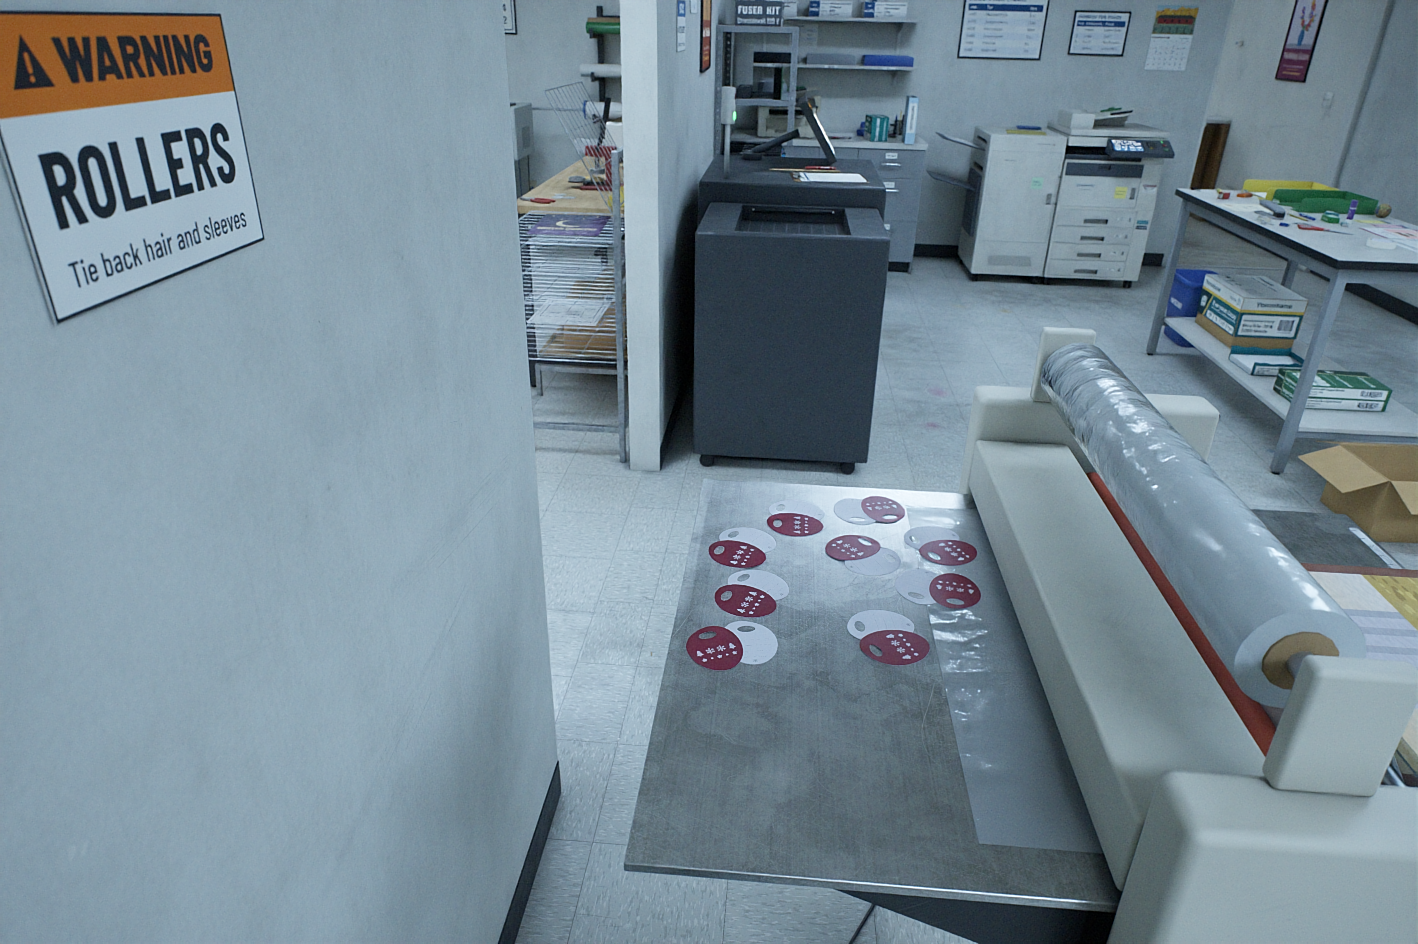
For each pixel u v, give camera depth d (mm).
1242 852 684
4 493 545
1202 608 826
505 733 1648
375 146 1005
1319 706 680
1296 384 3840
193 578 729
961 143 6164
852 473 3674
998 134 6034
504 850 1684
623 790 2140
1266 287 4595
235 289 763
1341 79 6687
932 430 4082
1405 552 3207
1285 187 4669
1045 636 1064
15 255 543
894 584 1285
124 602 652
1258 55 7910
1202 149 8627
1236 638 767
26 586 565
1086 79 6507
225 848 793
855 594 1260
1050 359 1358
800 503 1493
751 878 846
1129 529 1306
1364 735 689
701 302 3369
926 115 6698
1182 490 938
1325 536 1431
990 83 6570
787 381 3477
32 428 563
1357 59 6510
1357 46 6518
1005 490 1331
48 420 575
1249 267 7046
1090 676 953
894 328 5441
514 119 6147
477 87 1317
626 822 2055
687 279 4301
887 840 881
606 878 1920
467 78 1275
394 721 1145
